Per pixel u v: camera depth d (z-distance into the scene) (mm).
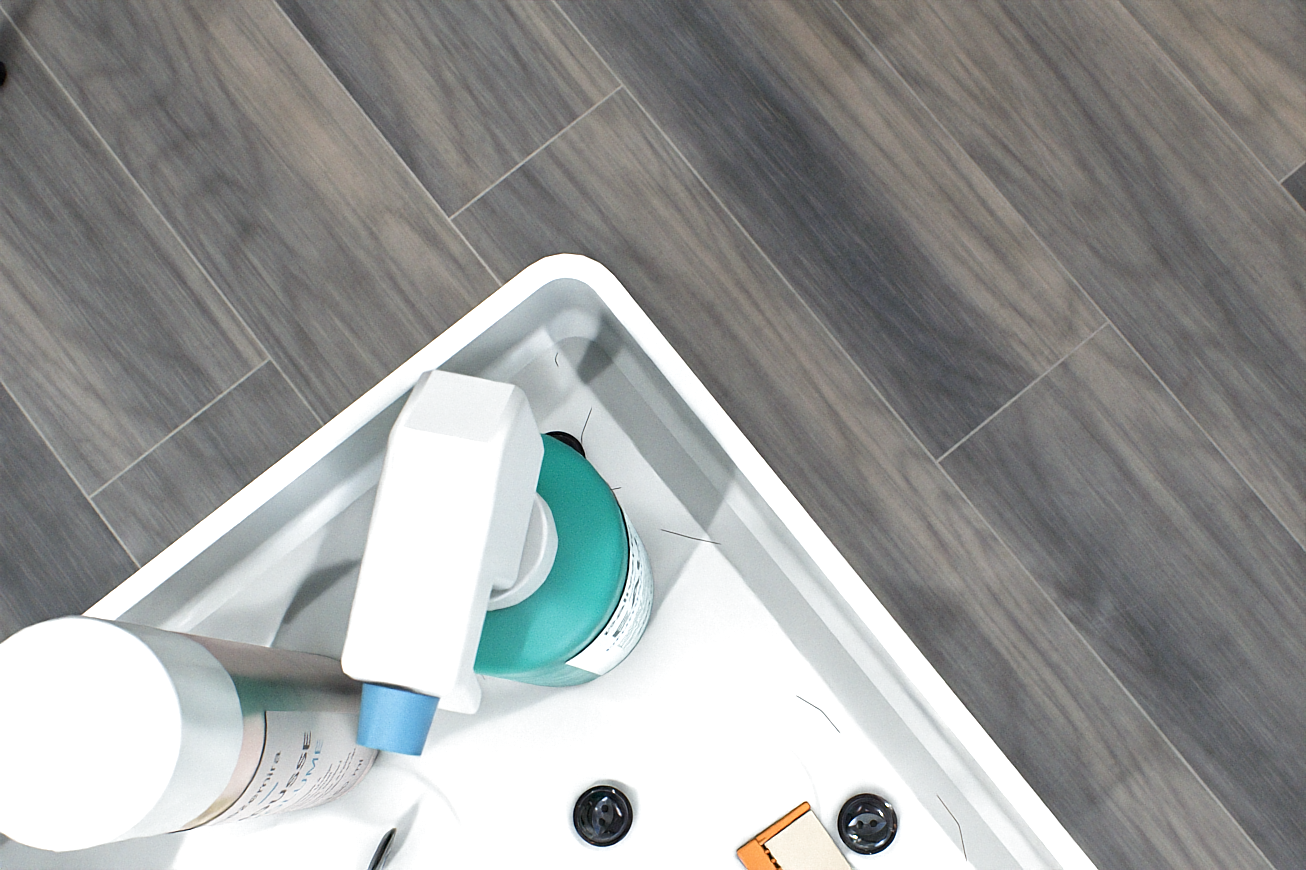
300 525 452
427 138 1335
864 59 1341
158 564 418
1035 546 1280
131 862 441
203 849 441
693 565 451
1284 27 1341
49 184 1332
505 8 1351
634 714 445
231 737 314
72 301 1318
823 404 1299
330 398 1304
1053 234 1317
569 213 1324
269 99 1341
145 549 1287
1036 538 1281
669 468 455
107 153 1336
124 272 1321
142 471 1297
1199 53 1338
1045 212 1320
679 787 442
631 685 447
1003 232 1318
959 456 1291
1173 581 1275
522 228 1323
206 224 1326
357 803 443
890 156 1328
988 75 1338
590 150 1332
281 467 421
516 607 329
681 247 1319
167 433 1301
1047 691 1264
